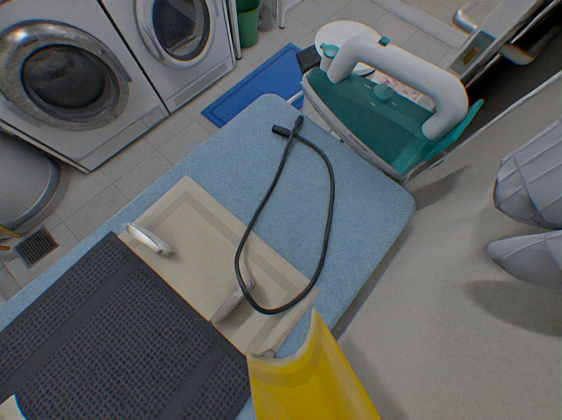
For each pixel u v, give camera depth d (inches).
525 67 21.40
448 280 8.84
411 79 10.78
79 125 40.16
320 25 70.61
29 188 42.67
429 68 10.31
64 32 31.01
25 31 28.53
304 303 11.29
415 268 11.58
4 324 10.44
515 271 4.29
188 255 11.83
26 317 10.44
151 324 10.58
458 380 5.78
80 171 50.24
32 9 28.53
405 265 12.73
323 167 14.02
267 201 13.09
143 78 44.94
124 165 51.22
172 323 10.64
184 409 9.56
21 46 28.75
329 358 5.42
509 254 4.48
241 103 58.50
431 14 68.03
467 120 10.71
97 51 35.03
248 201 13.03
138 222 12.30
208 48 49.74
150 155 52.39
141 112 49.51
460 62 14.08
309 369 6.12
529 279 4.02
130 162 51.55
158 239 11.36
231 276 11.57
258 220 12.67
